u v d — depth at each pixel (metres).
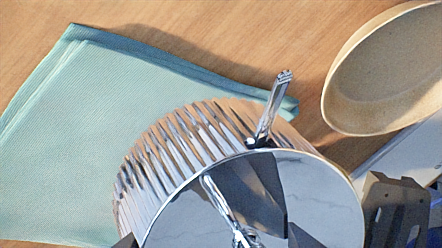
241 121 0.271
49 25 0.461
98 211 0.620
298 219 0.266
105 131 0.546
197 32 0.511
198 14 0.498
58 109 0.512
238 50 0.539
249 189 0.254
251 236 0.264
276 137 0.262
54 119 0.518
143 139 0.282
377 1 0.552
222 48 0.532
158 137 0.276
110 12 0.470
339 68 0.590
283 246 0.269
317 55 0.575
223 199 0.252
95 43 0.477
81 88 0.504
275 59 0.561
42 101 0.500
